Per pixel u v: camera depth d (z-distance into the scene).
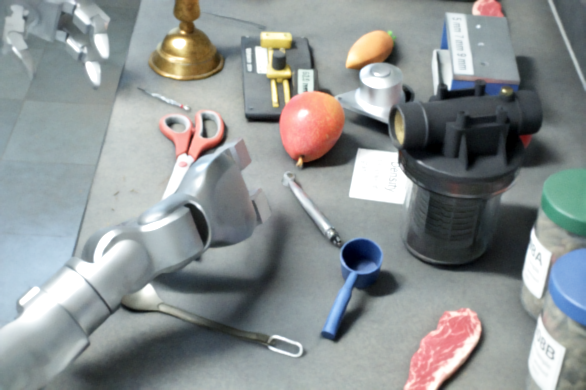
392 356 1.041
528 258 1.083
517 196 1.266
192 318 1.065
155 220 0.978
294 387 1.002
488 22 1.466
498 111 1.070
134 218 1.076
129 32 3.479
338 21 1.602
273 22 1.589
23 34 1.335
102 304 0.940
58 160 2.882
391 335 1.065
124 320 1.062
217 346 1.040
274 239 1.177
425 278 1.138
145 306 1.078
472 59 1.380
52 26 1.373
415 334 1.068
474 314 1.082
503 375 1.029
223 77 1.452
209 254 1.151
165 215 0.977
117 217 1.194
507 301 1.115
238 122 1.364
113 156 1.289
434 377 1.008
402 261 1.158
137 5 3.635
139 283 0.963
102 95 3.159
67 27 1.390
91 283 0.935
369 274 1.097
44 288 0.938
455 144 1.073
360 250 1.131
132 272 0.951
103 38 1.330
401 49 1.542
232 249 1.160
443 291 1.122
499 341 1.066
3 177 2.807
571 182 1.055
